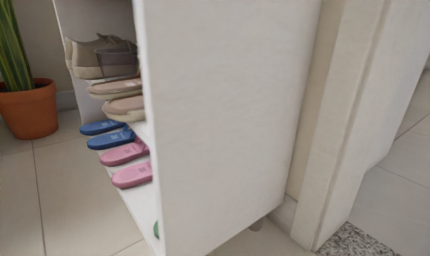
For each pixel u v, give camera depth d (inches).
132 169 22.48
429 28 25.31
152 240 16.29
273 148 16.65
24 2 37.42
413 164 33.03
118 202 24.68
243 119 13.49
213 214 15.03
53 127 37.47
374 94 15.19
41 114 34.85
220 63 11.02
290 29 13.21
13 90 33.77
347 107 14.50
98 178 28.10
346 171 17.42
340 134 15.27
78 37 27.88
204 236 15.29
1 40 30.81
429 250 20.65
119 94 17.03
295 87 15.60
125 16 30.17
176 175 11.84
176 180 11.96
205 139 12.19
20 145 34.28
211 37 10.20
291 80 15.03
